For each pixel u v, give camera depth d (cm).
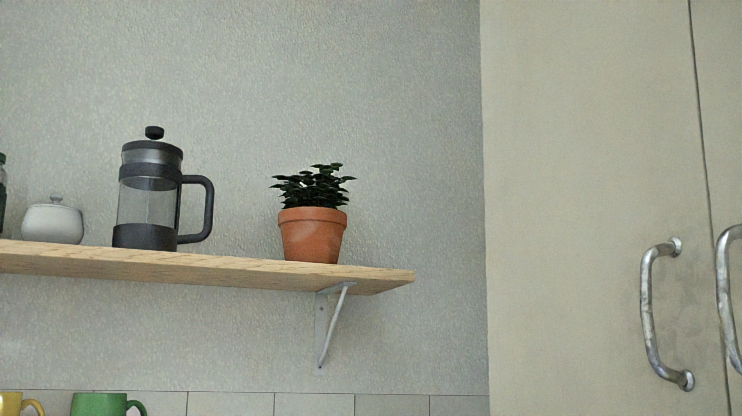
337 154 147.5
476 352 148.5
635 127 81.1
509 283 102.0
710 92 71.5
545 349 92.6
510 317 100.9
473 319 149.9
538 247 96.3
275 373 133.6
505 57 109.2
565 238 91.0
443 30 163.0
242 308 134.1
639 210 79.2
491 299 106.1
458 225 153.5
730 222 67.8
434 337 146.0
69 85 132.1
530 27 103.5
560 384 89.1
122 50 136.9
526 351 96.5
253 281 125.9
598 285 84.3
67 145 129.7
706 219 70.4
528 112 101.8
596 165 86.7
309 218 124.3
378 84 154.3
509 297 101.7
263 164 141.6
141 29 139.1
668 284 74.2
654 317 75.5
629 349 78.5
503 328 102.3
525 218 99.8
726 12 70.7
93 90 133.4
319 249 124.5
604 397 81.5
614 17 86.3
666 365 73.4
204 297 132.2
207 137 138.9
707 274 69.7
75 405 107.3
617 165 83.2
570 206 90.7
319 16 152.9
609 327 81.8
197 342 130.0
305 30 151.1
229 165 139.2
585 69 90.6
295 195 129.2
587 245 86.8
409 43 159.2
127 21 138.4
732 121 68.7
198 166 137.1
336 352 138.4
